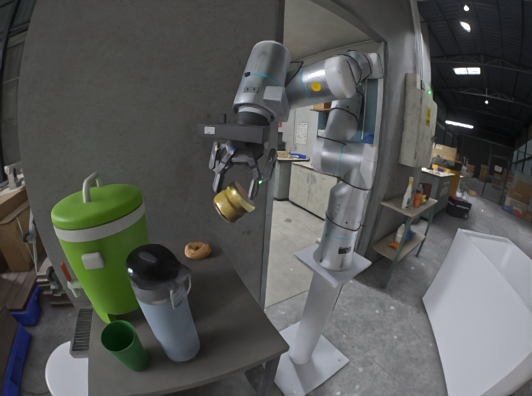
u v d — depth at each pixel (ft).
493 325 1.481
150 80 1.793
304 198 10.283
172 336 0.854
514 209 12.465
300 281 5.489
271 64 1.185
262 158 2.863
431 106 4.277
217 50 2.009
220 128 1.044
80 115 1.508
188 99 2.097
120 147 1.895
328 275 2.038
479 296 2.152
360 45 6.972
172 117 2.087
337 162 1.844
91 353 0.829
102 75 1.478
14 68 4.148
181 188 2.441
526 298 1.529
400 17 3.265
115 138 1.829
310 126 11.268
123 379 0.755
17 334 1.448
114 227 0.952
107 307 1.033
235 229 3.050
